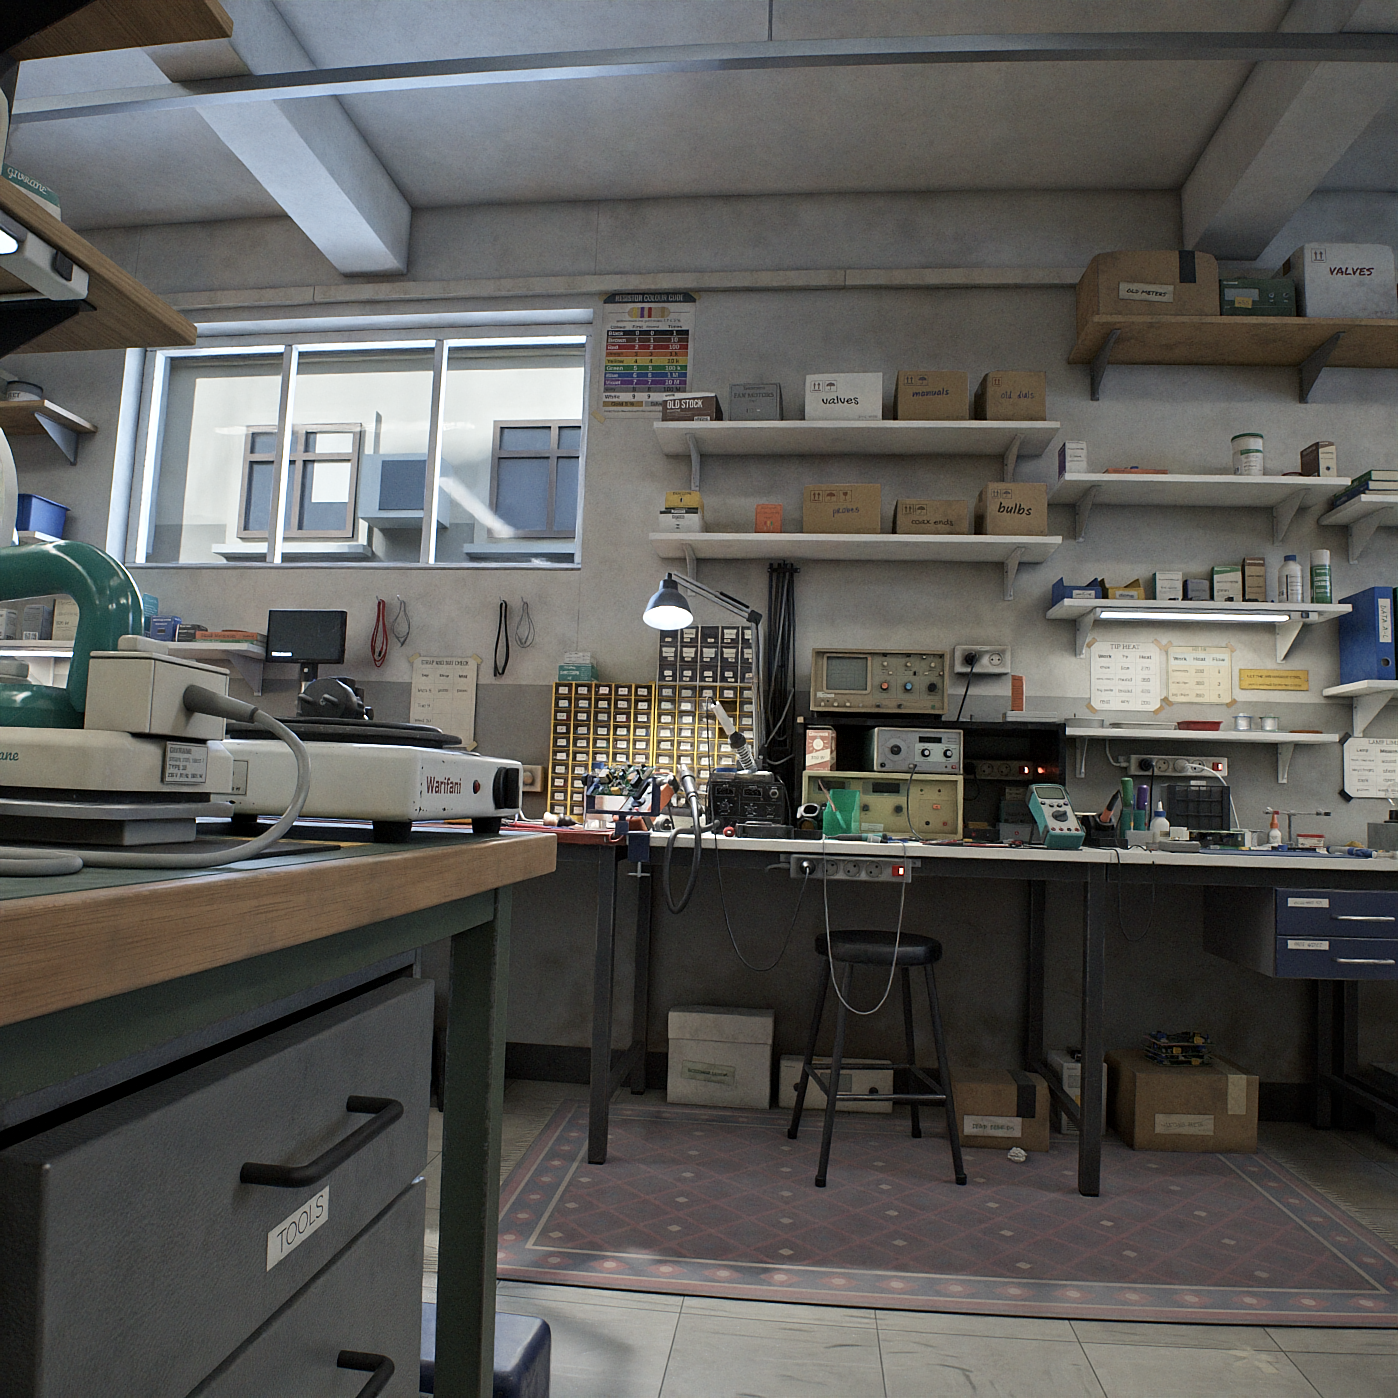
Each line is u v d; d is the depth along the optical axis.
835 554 3.043
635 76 2.710
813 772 2.630
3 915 0.273
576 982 3.089
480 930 0.835
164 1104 0.433
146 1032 0.388
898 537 2.860
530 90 2.778
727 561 3.154
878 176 3.126
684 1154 2.468
